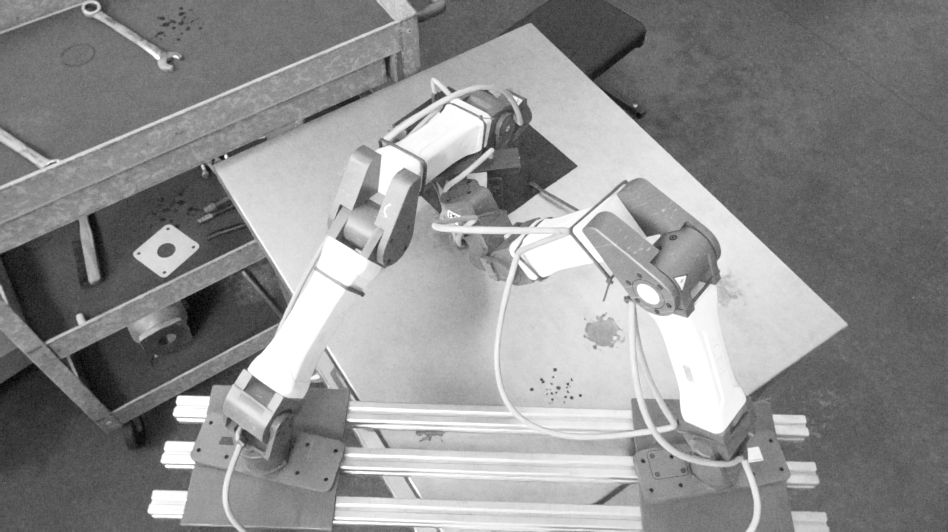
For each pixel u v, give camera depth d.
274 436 0.962
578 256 0.902
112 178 1.391
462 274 1.278
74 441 2.009
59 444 2.005
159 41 1.539
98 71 1.492
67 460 1.982
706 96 2.710
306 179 1.387
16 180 1.253
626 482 1.081
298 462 1.055
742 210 2.437
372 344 1.206
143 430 2.012
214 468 1.060
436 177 1.094
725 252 1.306
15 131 1.405
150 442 2.009
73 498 1.929
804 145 2.588
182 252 1.755
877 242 2.373
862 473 1.977
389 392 1.162
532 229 0.825
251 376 0.964
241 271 2.140
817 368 2.138
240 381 0.967
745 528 1.020
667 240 0.820
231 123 1.421
